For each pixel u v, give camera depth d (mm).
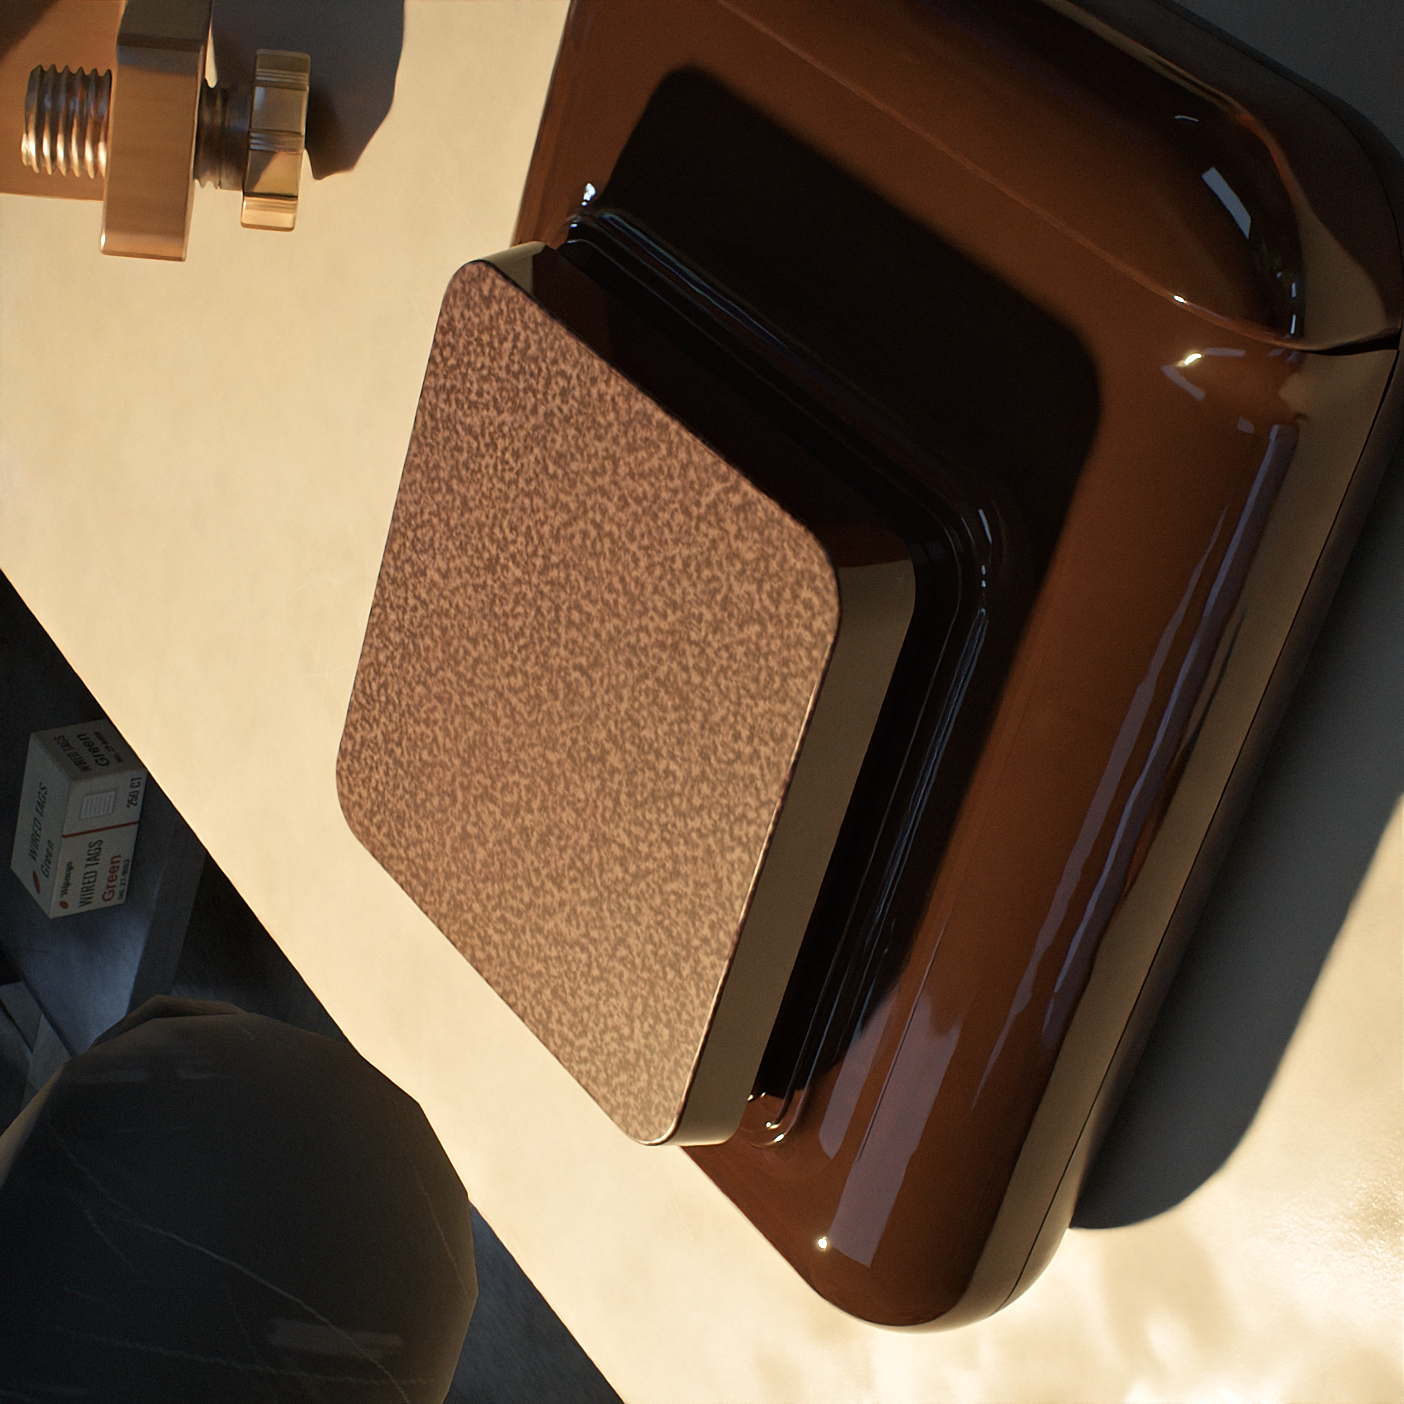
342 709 561
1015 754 361
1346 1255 387
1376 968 376
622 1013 392
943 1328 409
